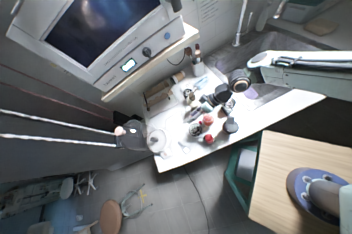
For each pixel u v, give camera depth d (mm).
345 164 272
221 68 665
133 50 262
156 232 1087
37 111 553
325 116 823
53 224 1948
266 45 577
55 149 580
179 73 625
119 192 1520
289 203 300
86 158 917
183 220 1029
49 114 607
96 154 916
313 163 308
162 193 1243
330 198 209
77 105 640
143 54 270
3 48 295
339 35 356
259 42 564
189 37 275
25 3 130
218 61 605
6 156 456
